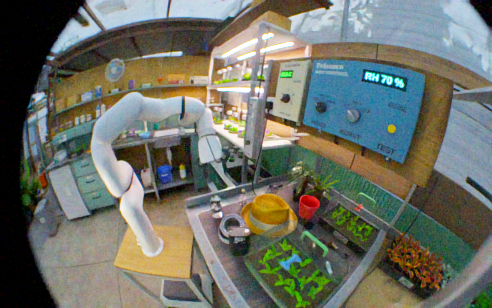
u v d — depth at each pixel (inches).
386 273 19.45
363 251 22.71
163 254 20.42
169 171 70.88
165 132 68.90
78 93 23.94
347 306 15.01
